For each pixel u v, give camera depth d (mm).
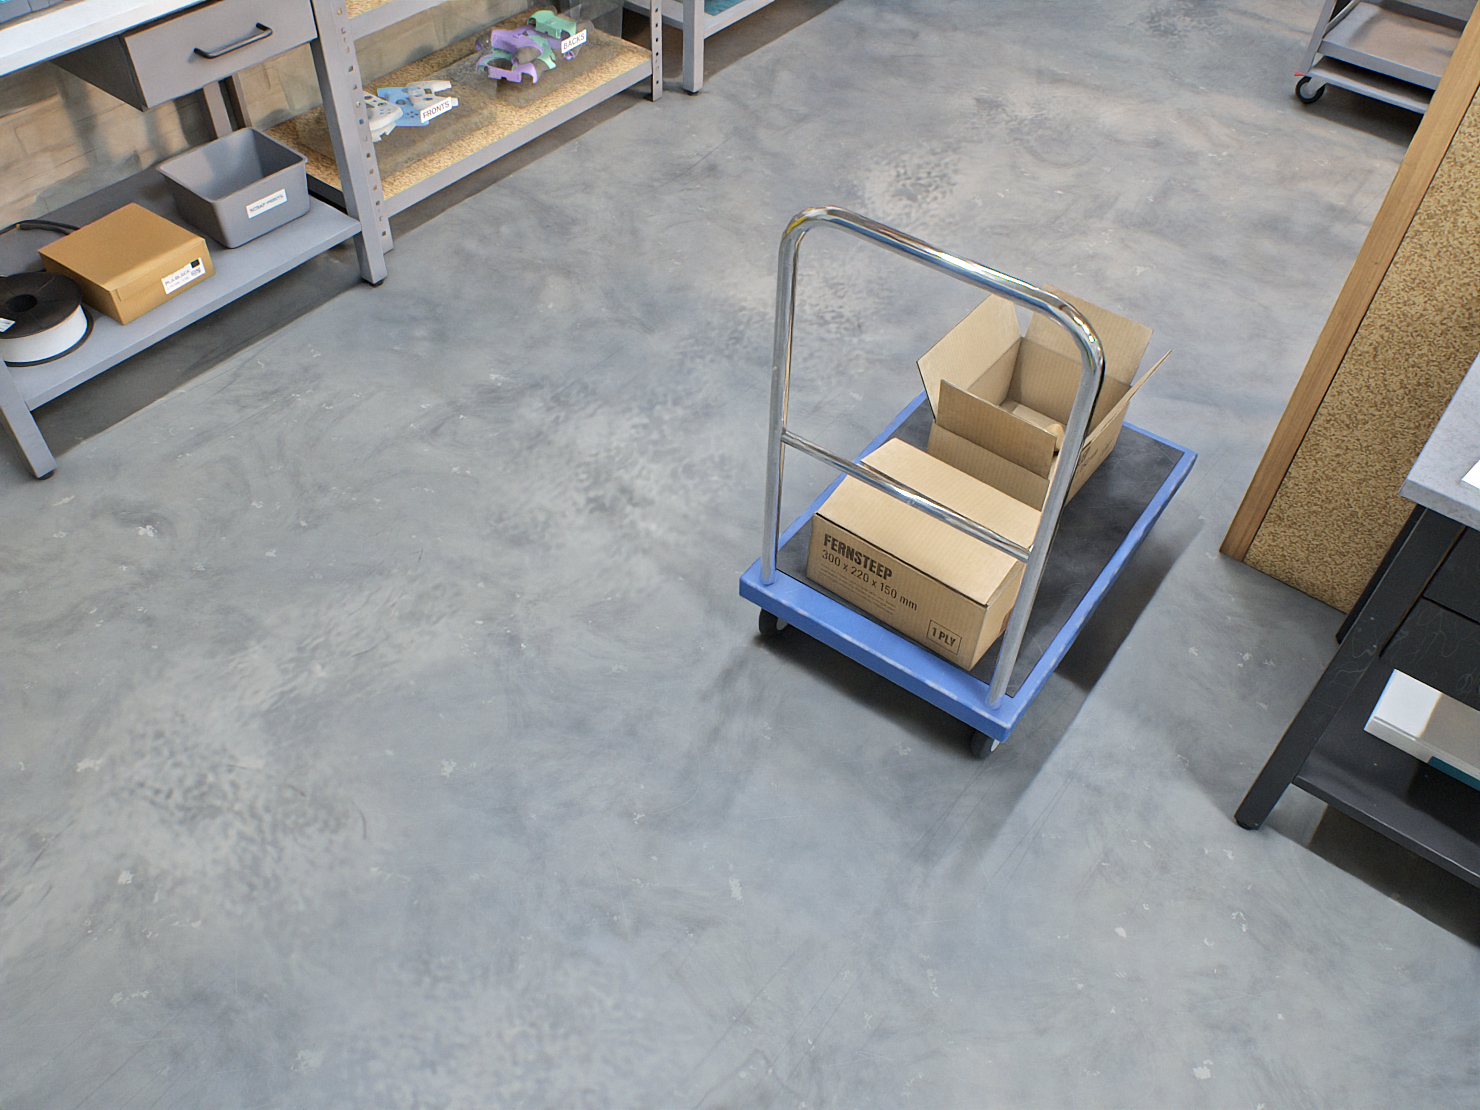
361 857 1787
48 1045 1590
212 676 1991
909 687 1867
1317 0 3931
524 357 2567
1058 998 1687
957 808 1882
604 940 1717
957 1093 1596
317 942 1698
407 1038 1615
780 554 1992
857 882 1792
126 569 2135
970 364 2064
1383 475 1981
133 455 2325
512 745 1926
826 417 2478
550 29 3118
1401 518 2006
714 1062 1610
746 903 1763
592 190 3008
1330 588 2168
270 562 2159
